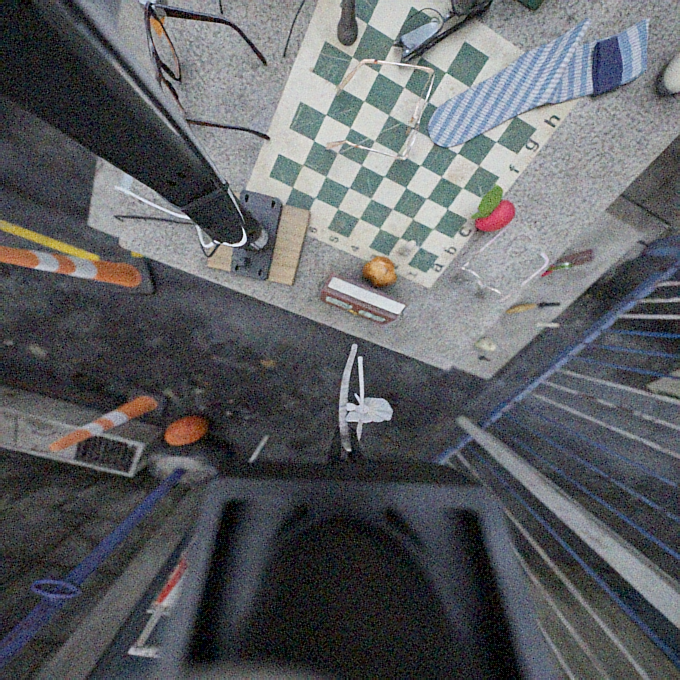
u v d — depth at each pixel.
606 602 1.836
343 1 0.226
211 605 0.054
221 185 0.157
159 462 1.279
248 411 1.350
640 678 1.373
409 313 0.394
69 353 1.188
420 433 1.423
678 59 0.250
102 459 1.341
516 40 0.258
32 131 0.810
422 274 0.366
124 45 0.072
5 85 0.073
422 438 1.441
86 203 0.903
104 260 0.974
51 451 1.275
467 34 0.255
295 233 0.333
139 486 1.348
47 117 0.085
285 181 0.313
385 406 0.239
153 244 0.348
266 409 1.344
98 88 0.084
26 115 0.792
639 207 0.906
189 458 1.265
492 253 0.353
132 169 0.120
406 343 0.418
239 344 1.164
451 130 0.287
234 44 0.259
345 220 0.333
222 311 1.090
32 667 0.716
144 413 1.358
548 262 0.358
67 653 0.758
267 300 0.385
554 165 0.306
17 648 0.615
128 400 1.291
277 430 1.414
